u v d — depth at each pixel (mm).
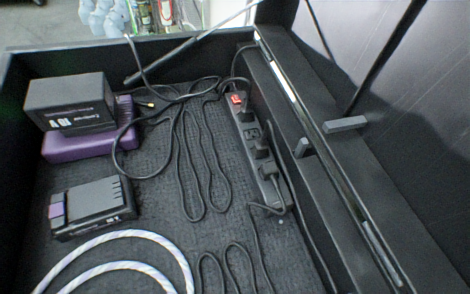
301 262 436
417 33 311
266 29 607
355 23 403
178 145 550
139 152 540
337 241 362
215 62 662
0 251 375
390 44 347
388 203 361
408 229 340
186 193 494
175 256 420
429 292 297
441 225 324
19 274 395
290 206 459
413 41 318
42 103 430
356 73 406
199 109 626
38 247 419
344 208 393
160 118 600
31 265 403
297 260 437
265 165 470
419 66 316
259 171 492
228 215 475
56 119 453
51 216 404
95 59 561
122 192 440
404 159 360
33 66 535
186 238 445
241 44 630
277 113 501
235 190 506
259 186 475
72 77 472
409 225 344
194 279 408
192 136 576
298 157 443
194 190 499
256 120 568
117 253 422
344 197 393
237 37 623
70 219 401
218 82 636
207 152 554
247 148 522
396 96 354
